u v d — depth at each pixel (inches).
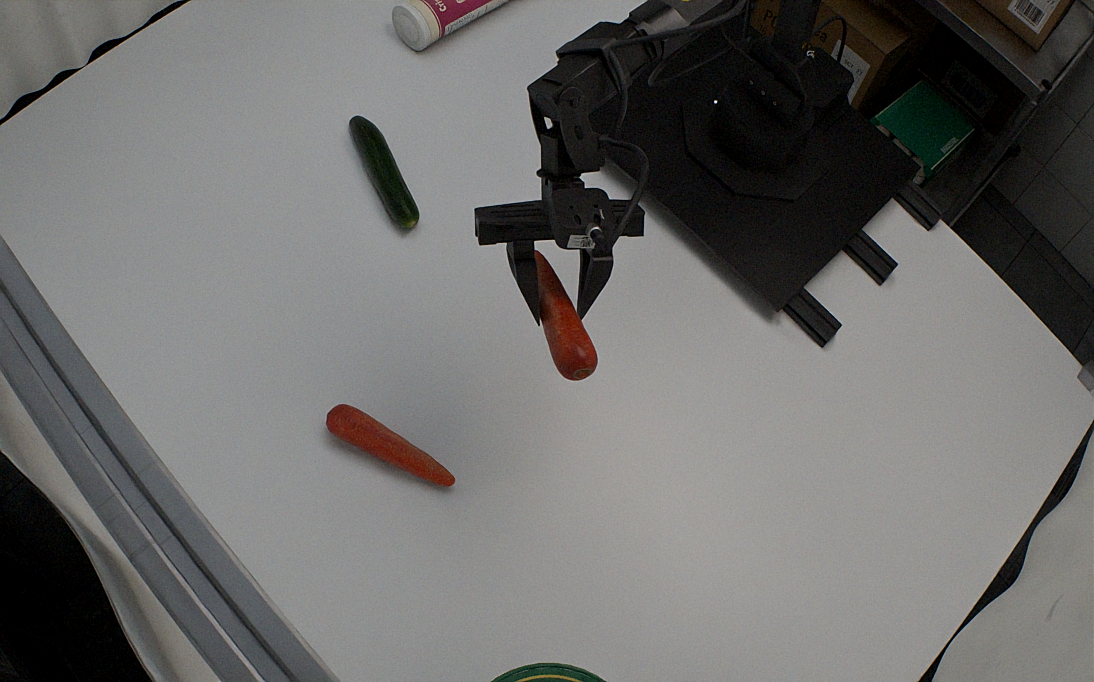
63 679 68.82
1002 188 91.13
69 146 47.90
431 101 48.94
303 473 40.87
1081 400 42.75
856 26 72.54
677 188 45.26
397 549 39.63
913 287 45.09
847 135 47.13
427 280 44.61
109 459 12.53
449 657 37.90
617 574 39.29
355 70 49.82
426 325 43.69
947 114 78.24
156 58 50.38
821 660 37.77
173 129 48.22
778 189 45.02
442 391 42.43
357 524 40.03
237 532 39.80
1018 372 43.31
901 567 39.34
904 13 73.84
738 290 44.70
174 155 47.52
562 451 41.40
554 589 39.04
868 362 43.33
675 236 45.82
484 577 39.21
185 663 14.32
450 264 44.96
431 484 40.75
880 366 43.26
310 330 43.53
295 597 38.77
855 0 73.98
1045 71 58.26
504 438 41.60
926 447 41.63
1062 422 42.23
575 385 42.62
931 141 76.71
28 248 45.32
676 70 48.45
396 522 40.09
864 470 41.16
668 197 45.02
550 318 33.52
